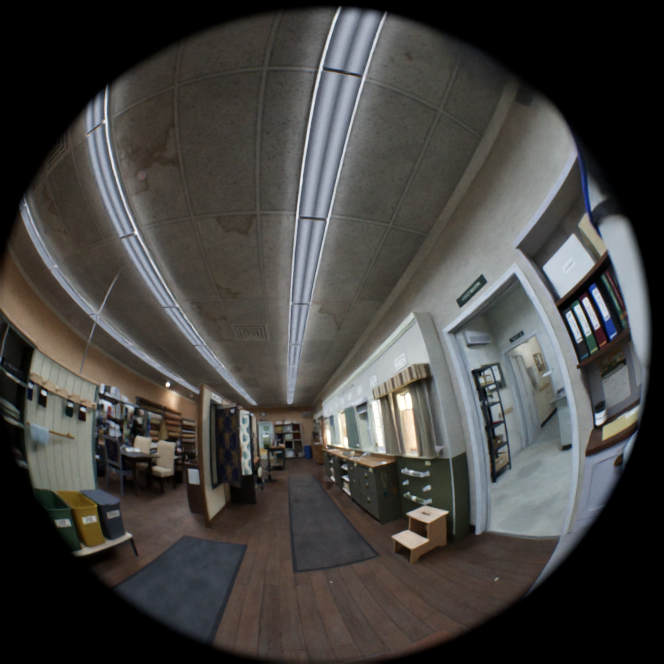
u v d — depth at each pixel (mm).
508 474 1592
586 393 337
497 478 1678
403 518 1677
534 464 1343
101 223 923
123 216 961
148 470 2349
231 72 340
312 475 5081
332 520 2003
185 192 1094
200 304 2402
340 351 4348
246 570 822
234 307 2577
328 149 970
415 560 804
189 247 1593
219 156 926
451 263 1573
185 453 4338
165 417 5962
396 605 346
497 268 1078
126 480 2065
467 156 911
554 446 1332
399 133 870
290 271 2132
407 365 2051
